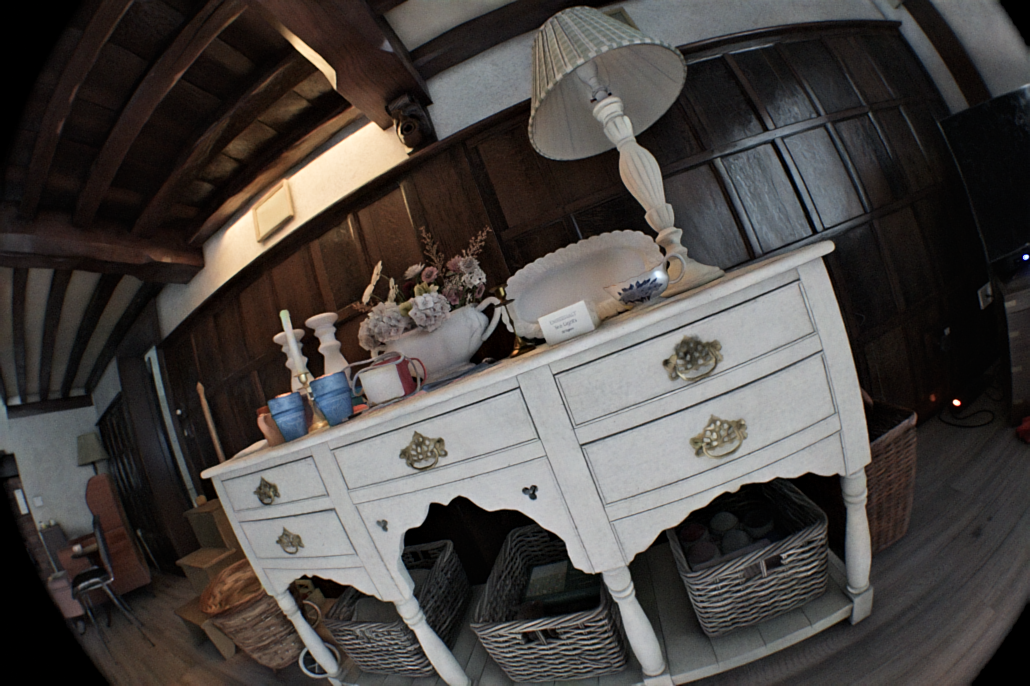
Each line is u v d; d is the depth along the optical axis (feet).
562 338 1.715
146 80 1.581
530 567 3.161
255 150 3.705
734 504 2.900
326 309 3.995
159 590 4.243
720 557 2.295
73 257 2.131
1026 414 1.305
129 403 5.280
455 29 3.340
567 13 2.110
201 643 2.613
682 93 3.227
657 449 1.618
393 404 1.870
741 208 3.164
